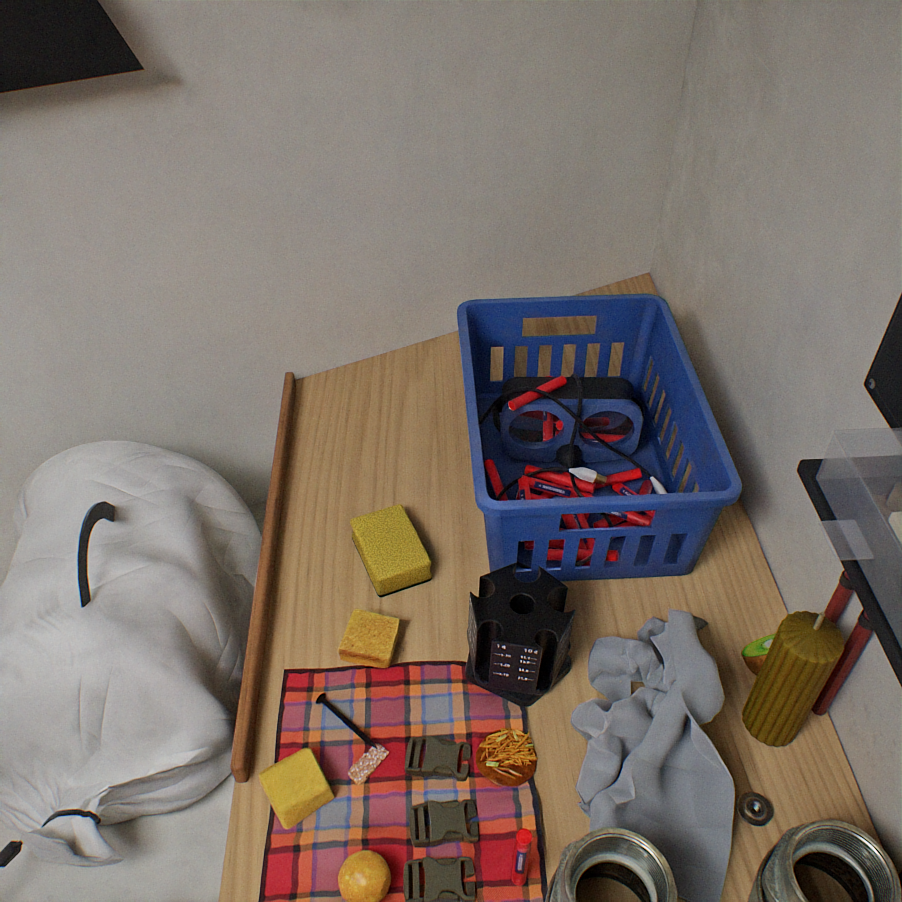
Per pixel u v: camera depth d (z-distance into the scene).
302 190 0.978
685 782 0.721
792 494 0.849
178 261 0.963
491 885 0.678
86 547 0.814
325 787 0.712
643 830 0.701
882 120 0.659
